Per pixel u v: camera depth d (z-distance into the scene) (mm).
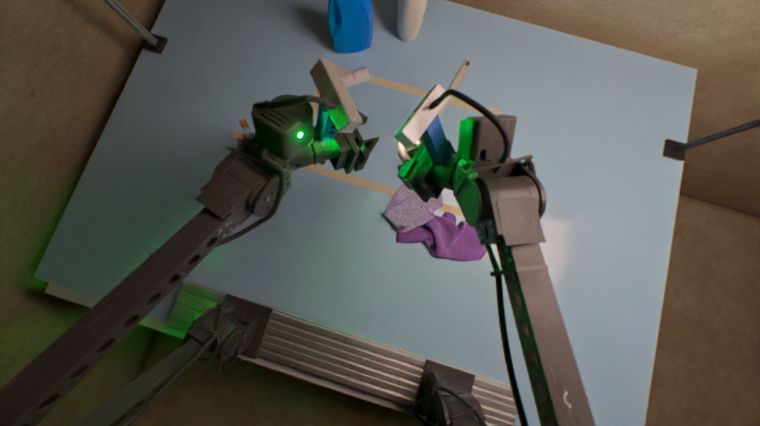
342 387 750
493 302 782
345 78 838
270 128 314
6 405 224
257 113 316
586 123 863
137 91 871
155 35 887
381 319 774
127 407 388
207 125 856
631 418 740
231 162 344
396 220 790
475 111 867
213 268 792
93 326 257
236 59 889
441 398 564
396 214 795
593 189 832
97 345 254
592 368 758
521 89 879
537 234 272
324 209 819
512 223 276
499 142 328
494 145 330
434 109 344
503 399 708
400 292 785
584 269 797
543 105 871
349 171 455
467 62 583
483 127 319
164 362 464
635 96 878
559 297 785
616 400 746
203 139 849
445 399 566
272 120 317
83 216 812
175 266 294
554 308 257
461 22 913
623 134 858
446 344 765
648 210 824
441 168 407
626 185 835
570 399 230
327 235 808
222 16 912
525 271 270
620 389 750
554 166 842
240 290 784
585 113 868
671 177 839
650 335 771
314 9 918
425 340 766
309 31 905
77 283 784
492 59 894
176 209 817
